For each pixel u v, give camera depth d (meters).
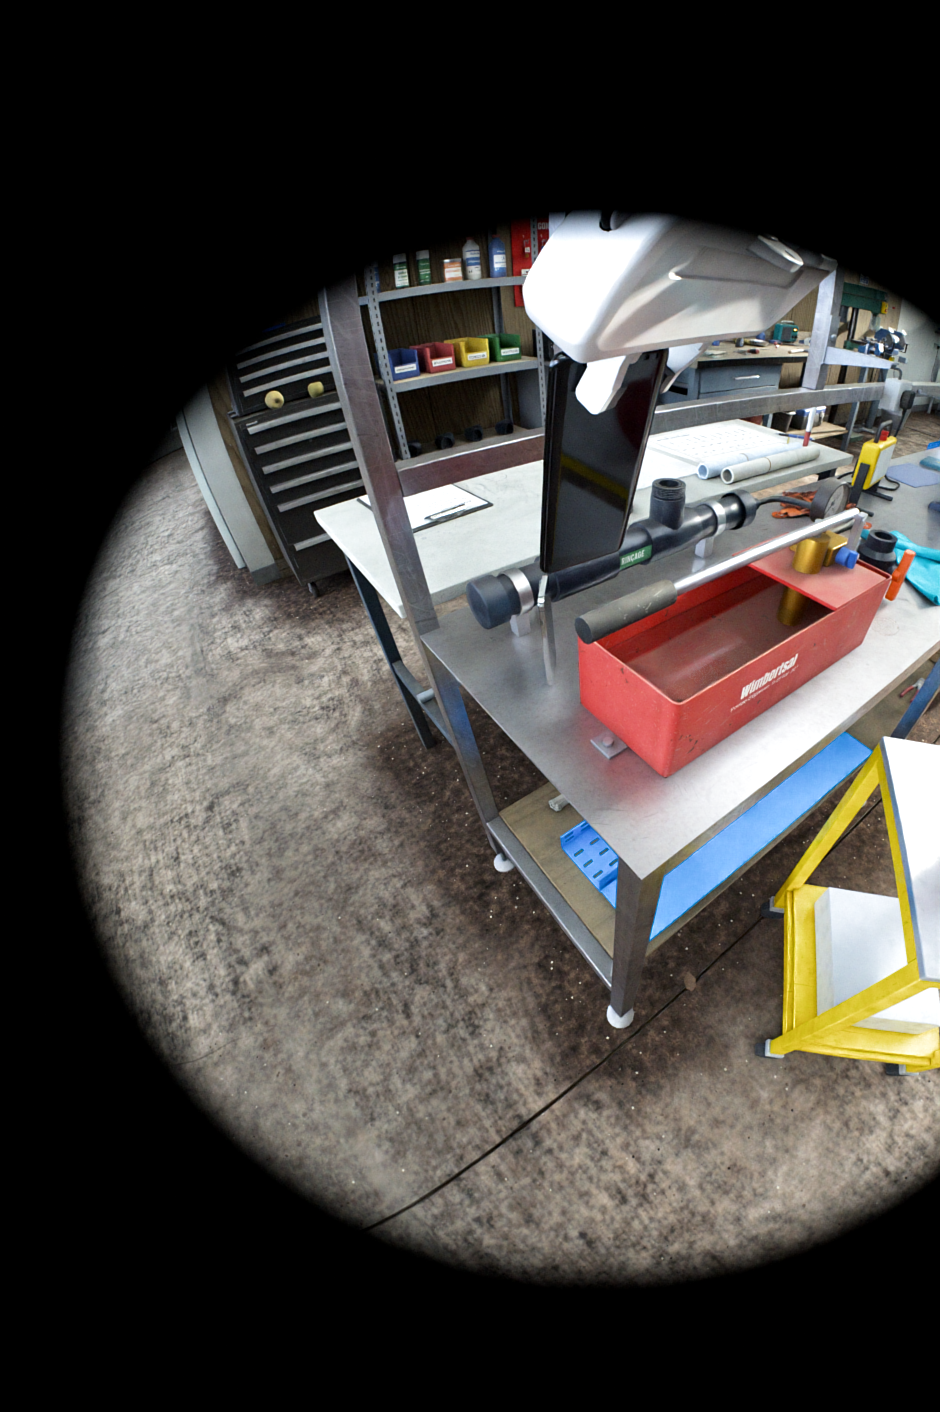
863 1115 1.012
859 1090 1.050
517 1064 1.106
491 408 2.816
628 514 0.341
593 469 0.285
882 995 0.617
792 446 1.322
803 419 3.952
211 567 2.817
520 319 2.550
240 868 1.436
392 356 2.175
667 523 0.812
